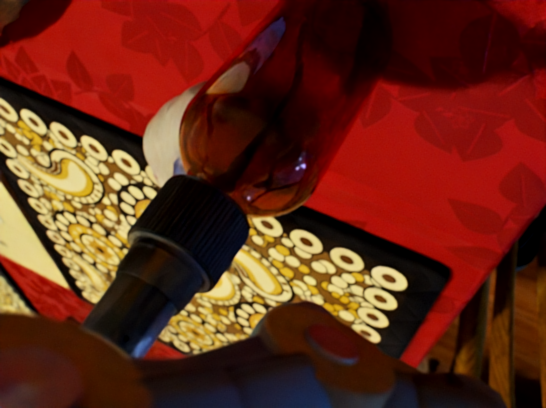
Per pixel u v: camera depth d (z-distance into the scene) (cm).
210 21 19.5
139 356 10.1
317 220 24.9
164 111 20.2
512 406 49.1
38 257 52.3
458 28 15.2
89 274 48.5
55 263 51.7
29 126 31.9
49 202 39.8
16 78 29.2
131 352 9.8
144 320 10.1
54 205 39.7
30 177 37.9
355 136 20.3
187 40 20.8
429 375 5.7
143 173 29.5
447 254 23.0
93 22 22.6
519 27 14.4
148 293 10.3
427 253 23.6
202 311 41.6
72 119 28.8
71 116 28.6
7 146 35.7
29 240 49.4
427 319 27.6
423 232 22.6
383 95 18.3
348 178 22.3
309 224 25.5
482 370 181.9
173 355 57.3
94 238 40.9
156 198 11.4
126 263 10.6
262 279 32.4
